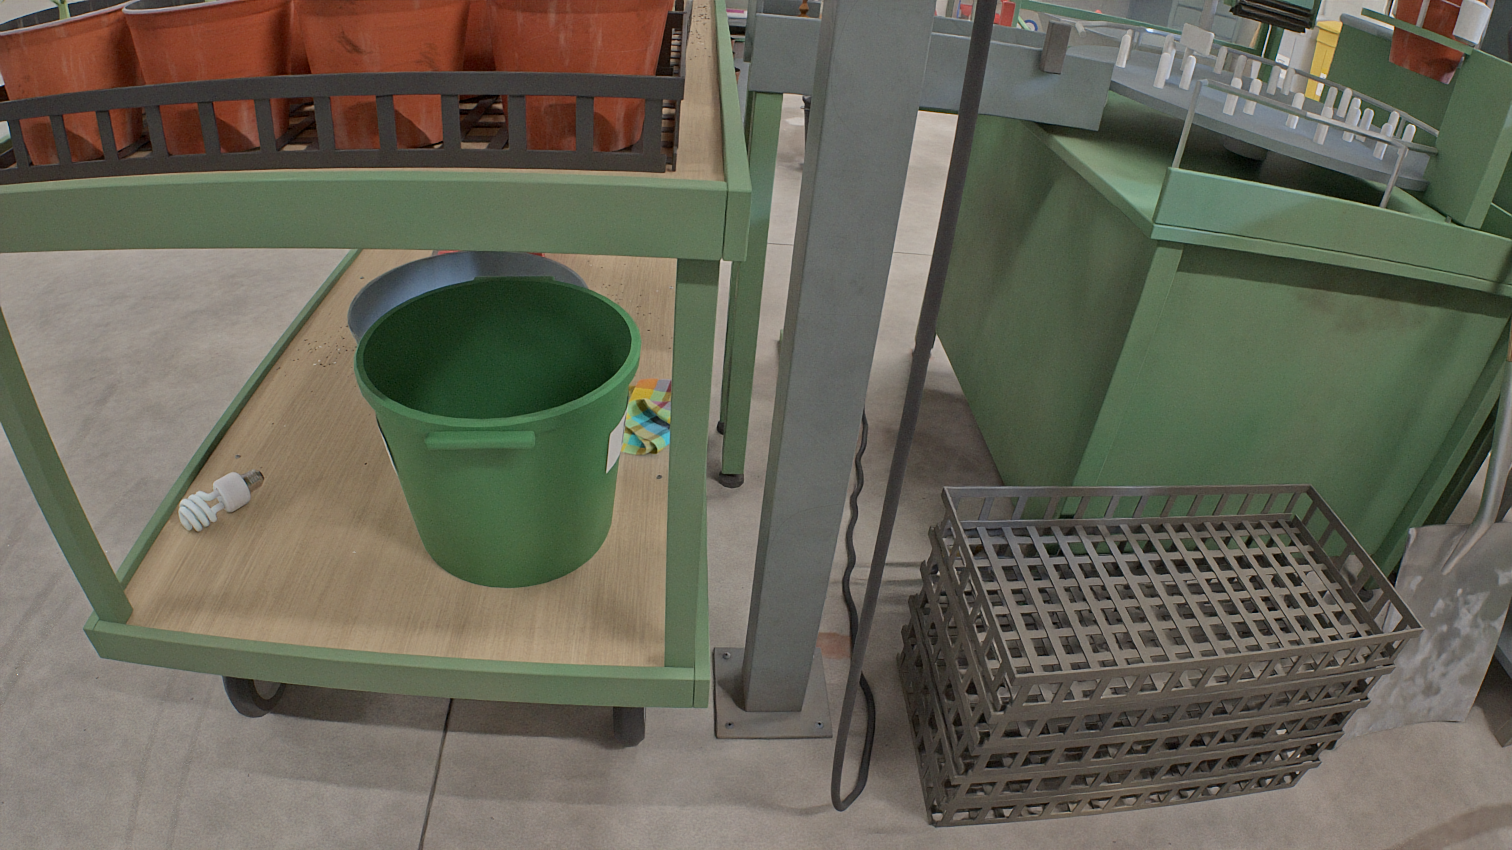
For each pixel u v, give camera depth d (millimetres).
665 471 1091
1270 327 1067
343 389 1161
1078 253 1202
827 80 655
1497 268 986
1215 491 1106
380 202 509
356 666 773
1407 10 976
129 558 820
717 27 1048
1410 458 1248
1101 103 1166
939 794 981
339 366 1209
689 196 528
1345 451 1220
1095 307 1148
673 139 645
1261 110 1199
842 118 673
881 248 745
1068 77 1141
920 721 1086
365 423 1102
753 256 1282
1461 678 1148
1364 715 1143
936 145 3579
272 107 563
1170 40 1344
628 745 1021
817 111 698
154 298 1896
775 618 1018
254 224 506
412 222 520
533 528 842
